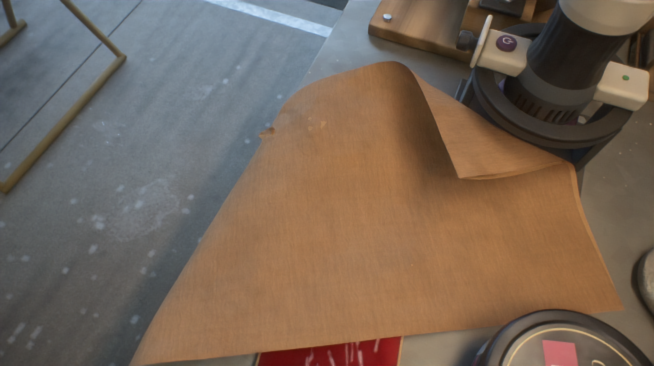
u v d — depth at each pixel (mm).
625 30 263
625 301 336
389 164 377
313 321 313
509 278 343
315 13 1809
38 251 1301
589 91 315
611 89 312
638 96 309
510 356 273
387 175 374
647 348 319
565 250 355
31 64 1673
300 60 1679
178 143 1491
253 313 319
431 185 382
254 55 1693
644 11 250
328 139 378
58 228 1338
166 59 1684
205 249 354
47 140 1467
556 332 280
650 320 329
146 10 1822
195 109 1563
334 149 373
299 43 1724
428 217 366
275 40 1733
